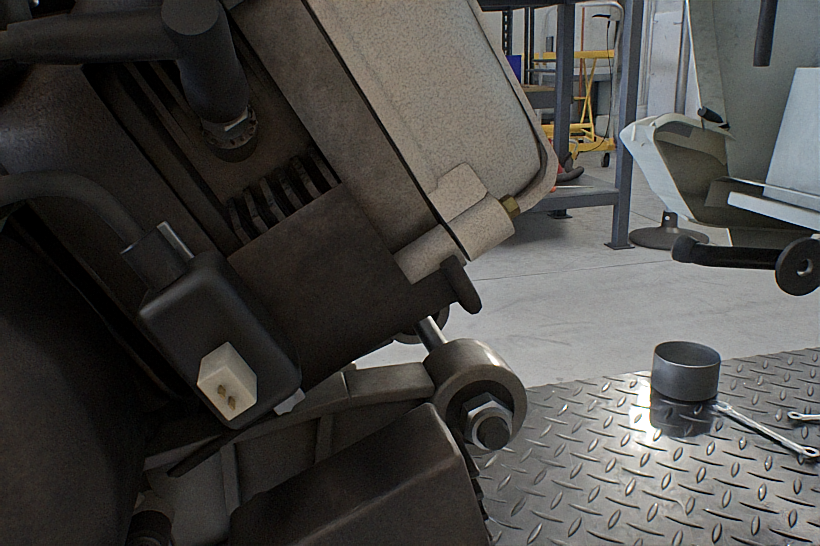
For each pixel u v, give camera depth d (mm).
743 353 1431
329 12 226
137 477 234
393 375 278
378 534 222
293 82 232
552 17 5299
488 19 5532
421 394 269
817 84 496
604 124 5100
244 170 260
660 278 1918
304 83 232
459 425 269
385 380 274
